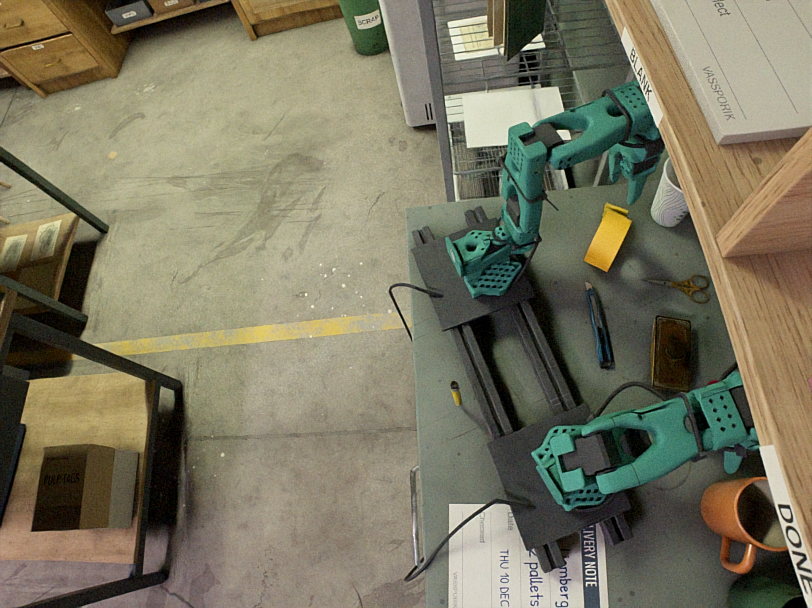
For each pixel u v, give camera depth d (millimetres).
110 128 2544
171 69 2647
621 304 674
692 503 559
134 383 1650
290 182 2111
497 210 768
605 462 361
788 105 243
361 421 1650
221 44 2646
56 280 1932
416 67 1743
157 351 1904
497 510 601
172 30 2821
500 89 1724
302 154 2163
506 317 698
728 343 624
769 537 486
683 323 634
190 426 1753
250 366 1803
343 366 1738
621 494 548
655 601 526
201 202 2169
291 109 2298
